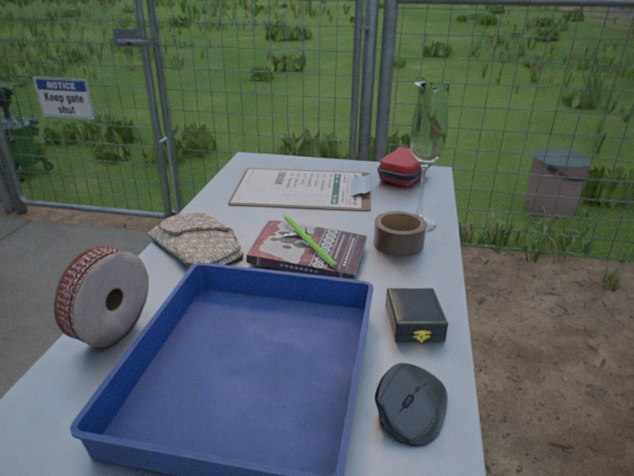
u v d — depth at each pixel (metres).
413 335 0.741
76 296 0.657
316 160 1.409
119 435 0.598
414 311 0.749
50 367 0.701
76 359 0.715
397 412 0.596
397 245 0.948
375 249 0.983
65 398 0.652
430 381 0.634
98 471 0.560
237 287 0.844
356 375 0.618
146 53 2.390
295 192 1.209
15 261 2.587
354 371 0.624
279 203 1.155
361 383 0.675
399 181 1.239
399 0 2.099
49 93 2.604
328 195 1.194
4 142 2.807
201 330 0.766
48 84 2.580
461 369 0.698
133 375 0.661
